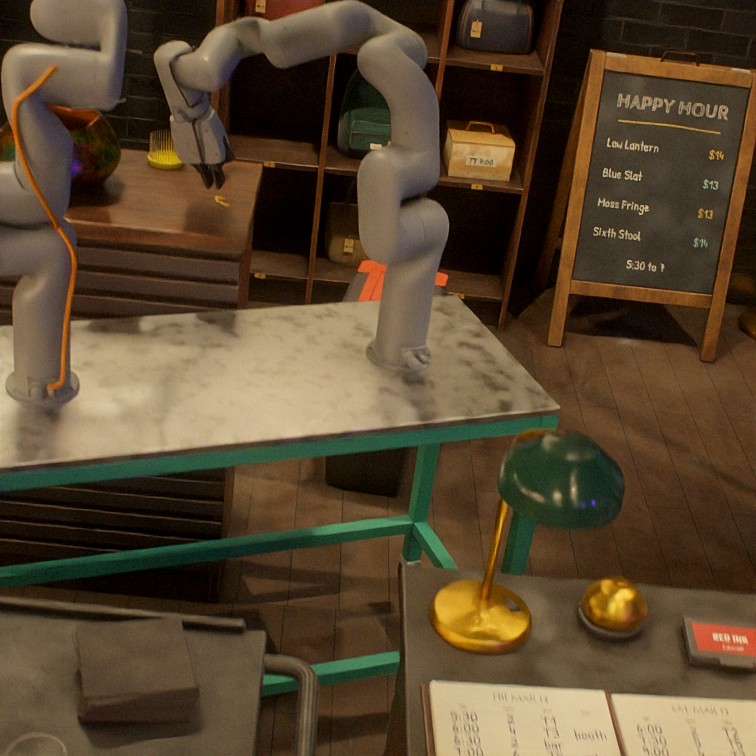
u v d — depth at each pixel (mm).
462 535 3305
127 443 2102
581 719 1422
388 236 2237
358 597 3041
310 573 3098
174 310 2573
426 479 2919
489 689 1448
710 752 1404
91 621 1614
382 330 2411
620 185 4138
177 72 2379
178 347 2400
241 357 2395
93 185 2548
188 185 2693
